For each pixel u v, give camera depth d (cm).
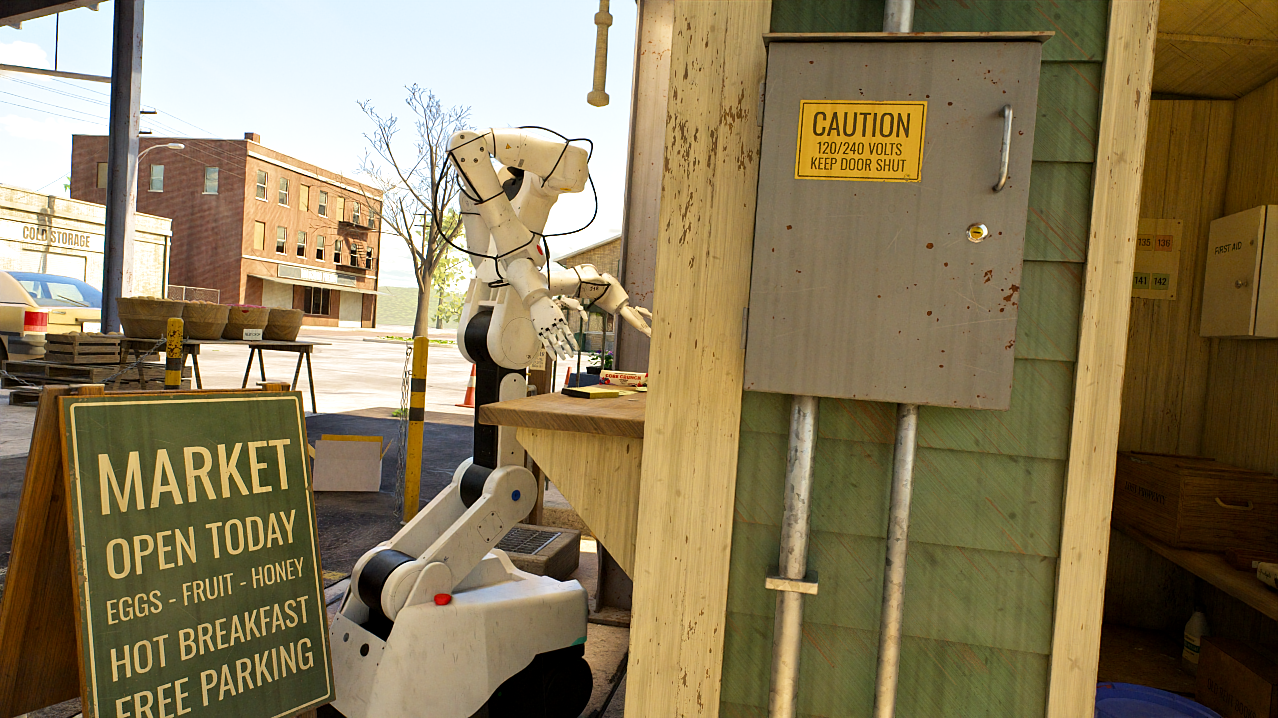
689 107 130.8
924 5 125.0
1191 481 282.3
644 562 133.8
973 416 124.7
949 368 111.2
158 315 662.9
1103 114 119.3
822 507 129.2
